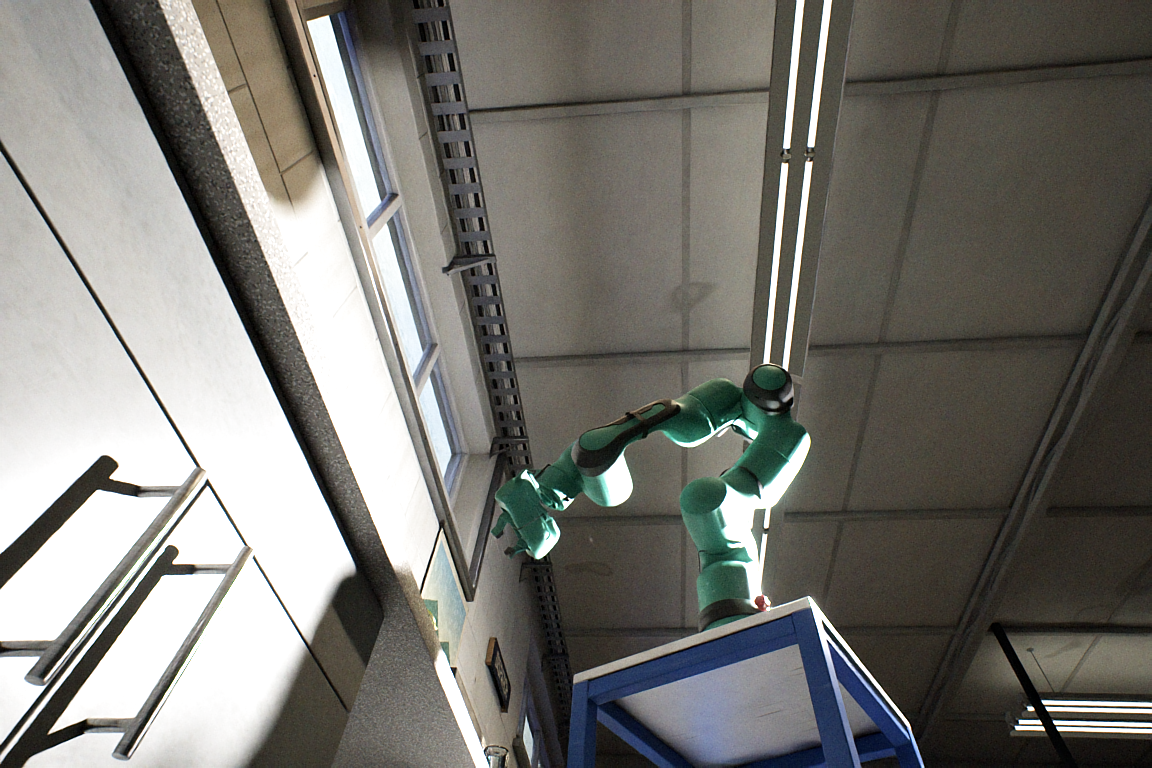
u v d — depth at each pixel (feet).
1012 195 10.819
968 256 11.501
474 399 11.739
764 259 10.029
